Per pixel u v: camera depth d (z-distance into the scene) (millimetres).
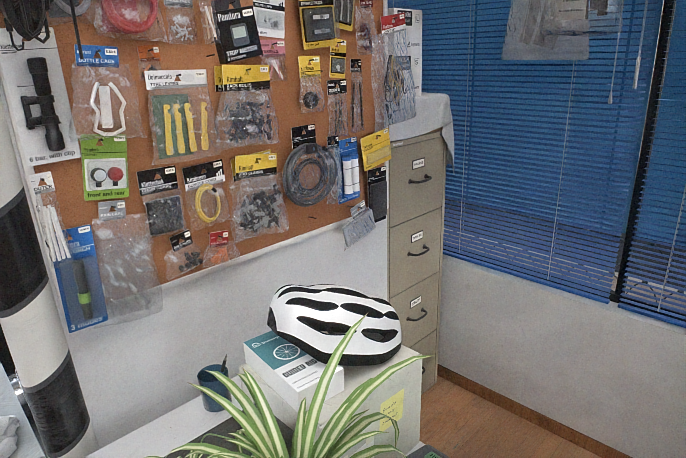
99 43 980
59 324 1050
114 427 1216
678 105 1538
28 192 960
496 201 2078
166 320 1258
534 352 2089
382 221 1822
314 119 1449
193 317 1316
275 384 912
